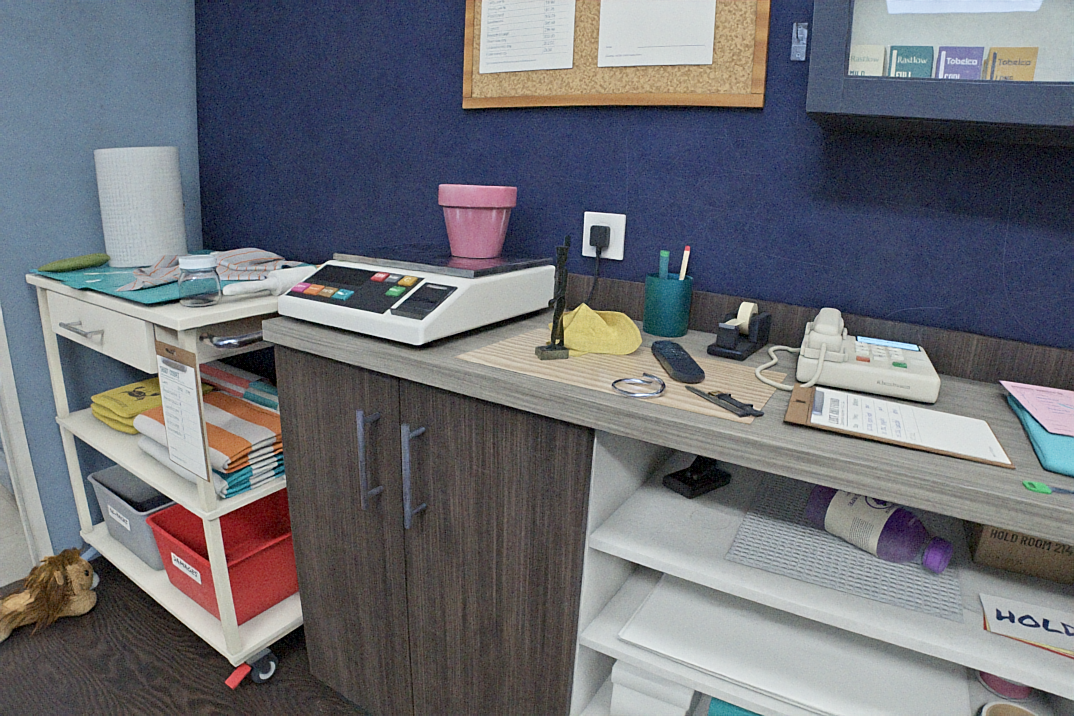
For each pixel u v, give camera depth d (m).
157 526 1.421
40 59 1.421
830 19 0.735
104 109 1.582
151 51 1.657
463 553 0.949
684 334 1.082
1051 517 0.510
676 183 1.105
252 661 1.317
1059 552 0.721
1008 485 0.548
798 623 0.907
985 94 0.664
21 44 1.379
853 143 0.936
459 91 1.302
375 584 1.087
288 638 1.538
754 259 1.062
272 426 1.355
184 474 1.276
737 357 0.941
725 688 0.789
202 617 1.392
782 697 0.766
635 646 0.871
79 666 1.352
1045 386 0.843
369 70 1.419
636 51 1.072
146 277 1.311
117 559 1.570
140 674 1.354
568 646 0.879
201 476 1.120
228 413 1.407
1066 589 0.716
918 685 0.770
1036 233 0.824
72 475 1.616
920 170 0.892
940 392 0.830
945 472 0.576
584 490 0.808
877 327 0.961
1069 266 0.810
